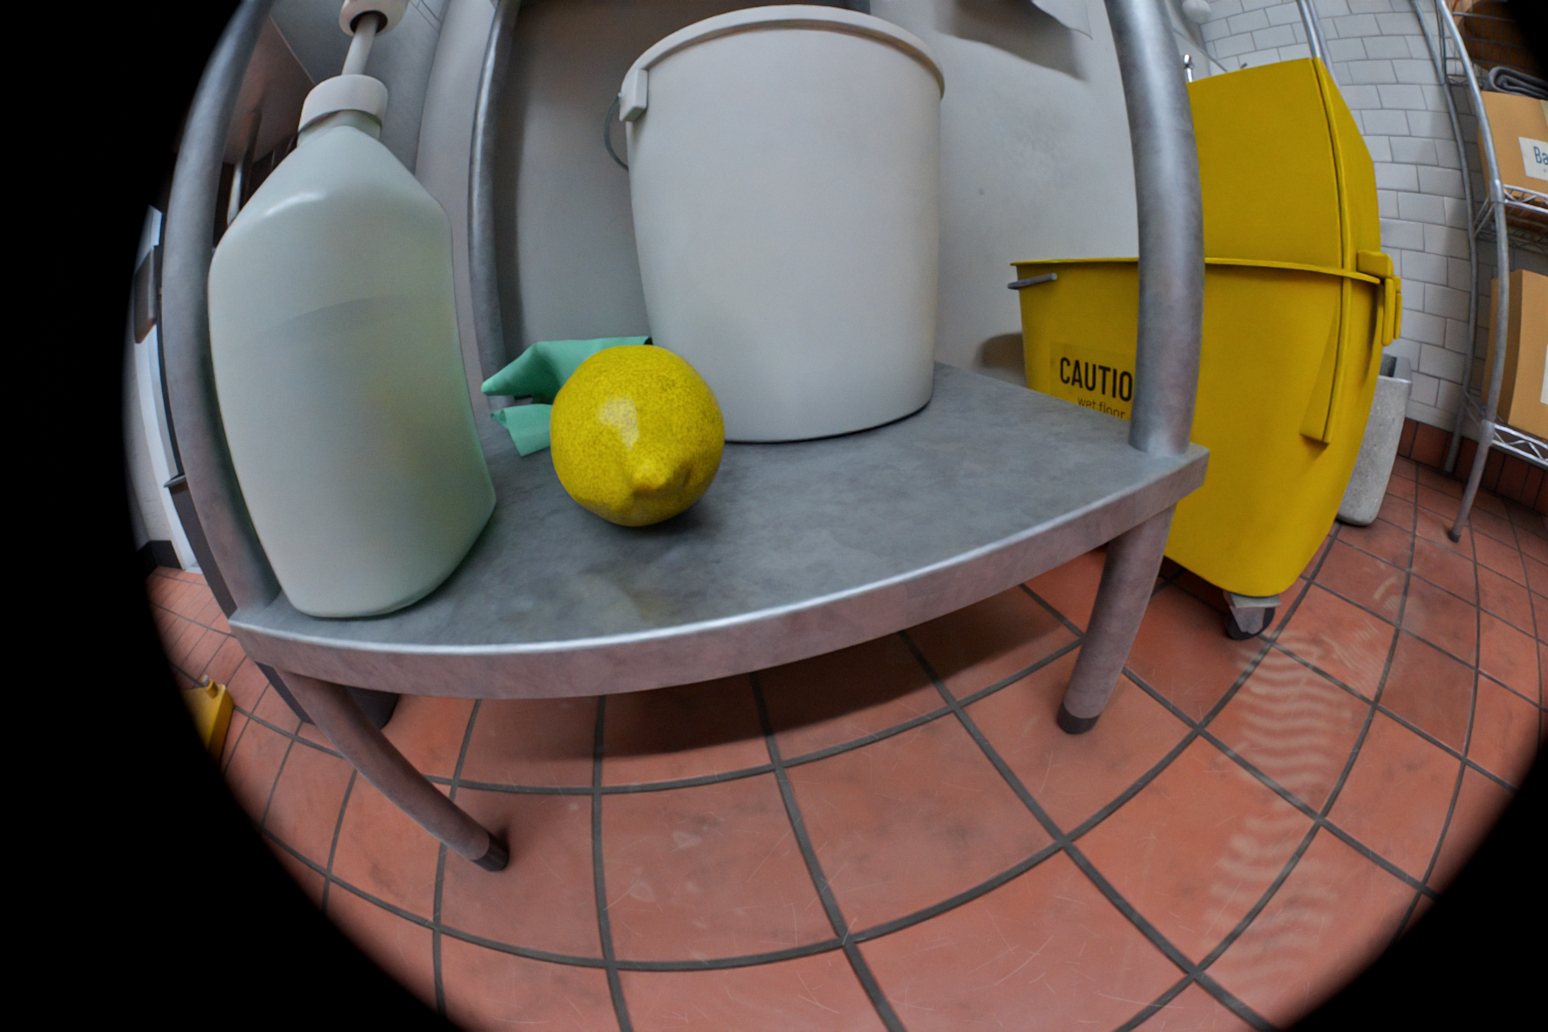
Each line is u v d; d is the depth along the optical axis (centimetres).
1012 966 8.9
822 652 12.4
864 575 13.0
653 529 15.7
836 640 12.4
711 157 19.2
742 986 7.6
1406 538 31.4
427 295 10.8
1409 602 21.6
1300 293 20.6
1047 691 31.9
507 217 39.0
